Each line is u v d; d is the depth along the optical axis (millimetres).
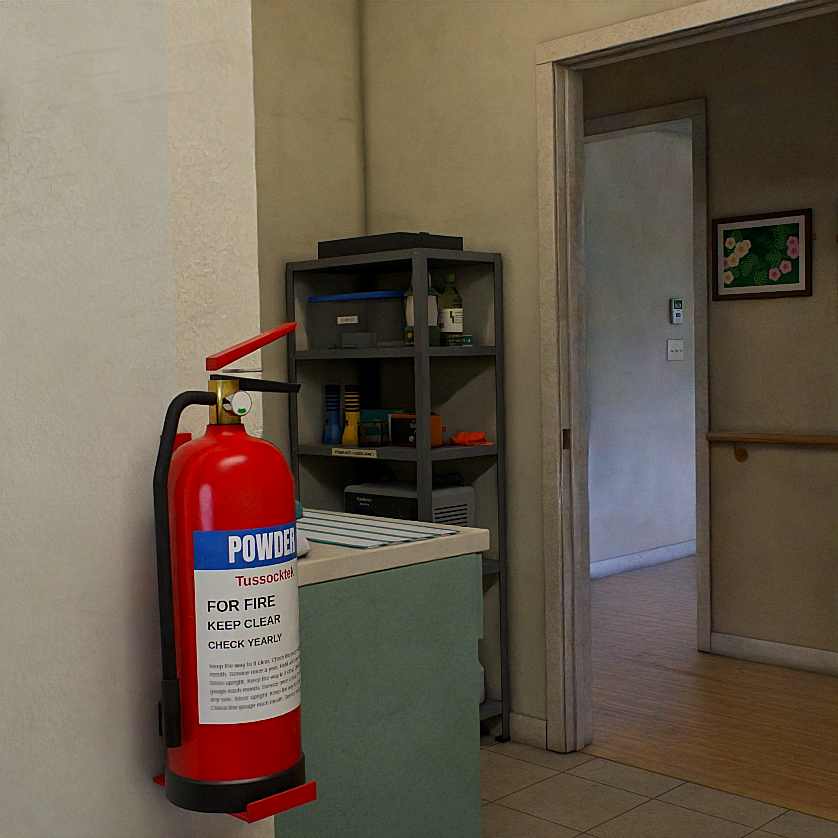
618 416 6414
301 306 3852
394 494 3561
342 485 3993
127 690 1310
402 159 3901
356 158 4008
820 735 3658
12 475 1211
